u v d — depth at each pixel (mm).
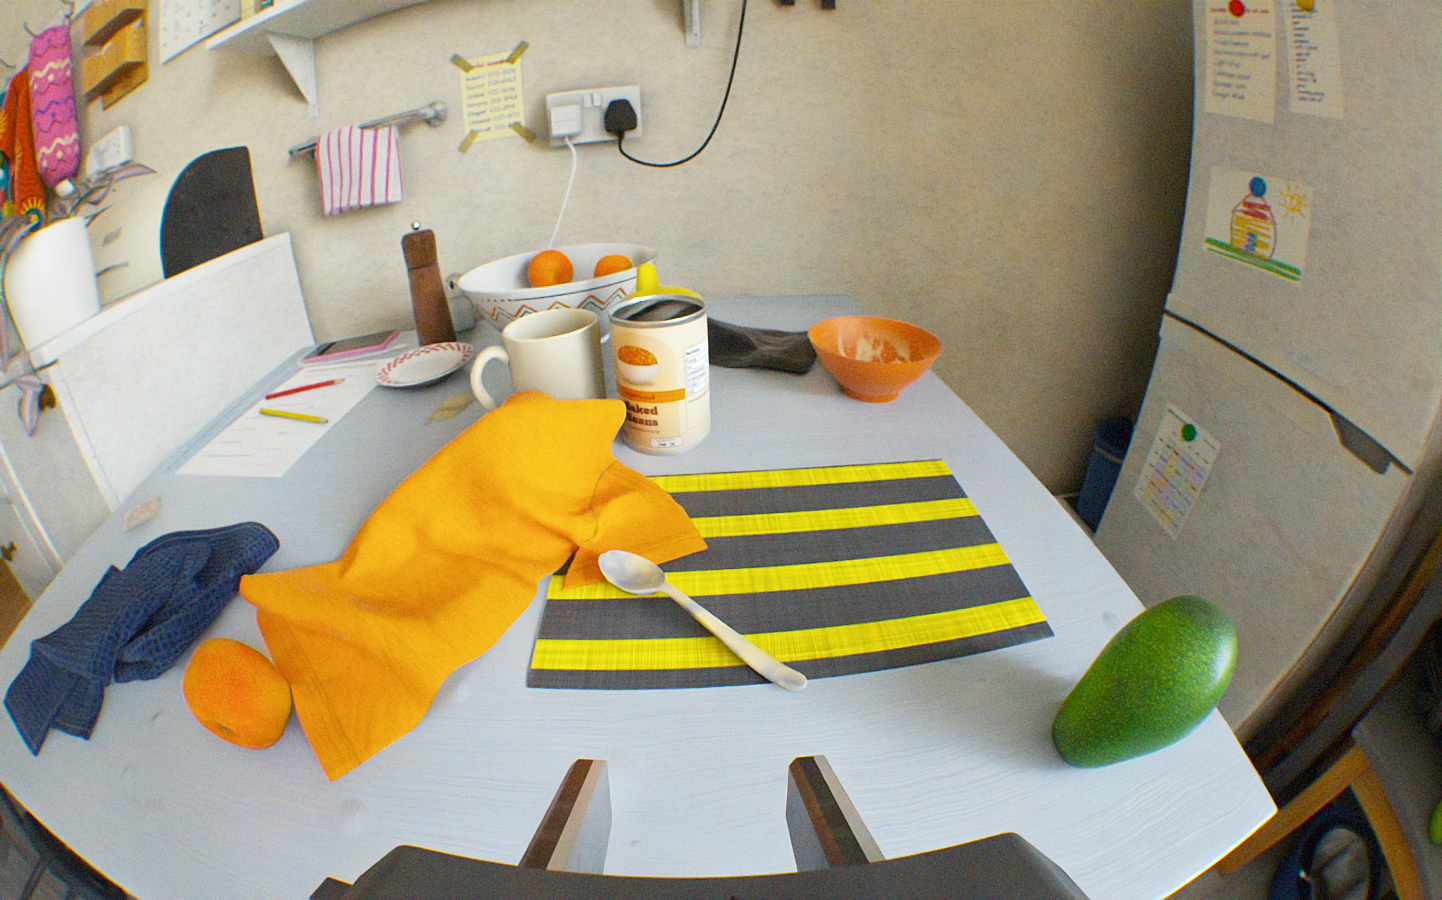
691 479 403
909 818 180
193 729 190
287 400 585
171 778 159
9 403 297
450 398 549
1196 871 115
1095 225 892
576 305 563
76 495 384
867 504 367
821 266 926
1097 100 755
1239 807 130
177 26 504
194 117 626
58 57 358
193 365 558
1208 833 127
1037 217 886
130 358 431
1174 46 666
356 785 188
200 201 540
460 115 741
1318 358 409
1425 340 218
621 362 407
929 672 245
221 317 617
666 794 200
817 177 845
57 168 492
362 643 239
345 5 528
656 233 879
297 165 730
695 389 419
